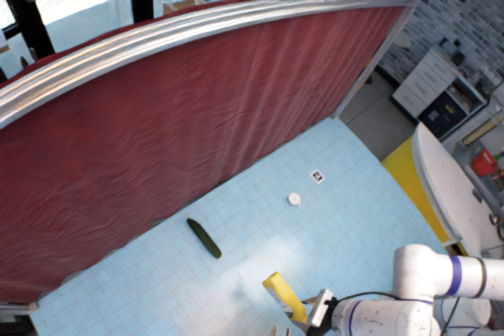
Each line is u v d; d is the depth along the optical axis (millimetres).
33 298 837
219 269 934
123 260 934
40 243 566
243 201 1046
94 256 862
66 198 503
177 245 965
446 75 1678
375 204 1069
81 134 390
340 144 1201
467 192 1011
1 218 405
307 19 449
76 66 240
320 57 636
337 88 978
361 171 1141
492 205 964
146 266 929
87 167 471
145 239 969
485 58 1418
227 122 654
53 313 840
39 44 1542
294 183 1091
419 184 1140
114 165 508
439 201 989
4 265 536
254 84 583
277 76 612
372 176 1134
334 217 1033
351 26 572
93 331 825
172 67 382
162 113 467
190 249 960
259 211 1031
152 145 543
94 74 264
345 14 500
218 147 755
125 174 561
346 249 976
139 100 404
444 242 1039
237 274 928
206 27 302
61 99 311
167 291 896
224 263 943
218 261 946
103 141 429
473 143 1130
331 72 769
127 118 425
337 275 931
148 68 352
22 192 403
